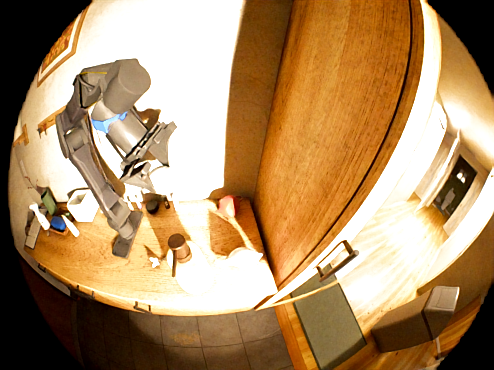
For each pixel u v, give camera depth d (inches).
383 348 19.77
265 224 20.85
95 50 4.57
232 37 10.55
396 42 2.45
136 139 7.22
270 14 9.07
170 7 5.69
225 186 23.50
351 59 5.35
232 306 20.65
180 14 6.88
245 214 23.05
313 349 27.06
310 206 10.85
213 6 7.25
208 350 24.65
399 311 25.75
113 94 4.12
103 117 5.05
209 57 11.57
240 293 14.12
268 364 23.39
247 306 24.08
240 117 17.17
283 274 15.37
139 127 7.31
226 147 19.34
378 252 58.23
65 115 4.37
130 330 20.54
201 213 21.68
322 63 7.60
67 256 8.31
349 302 39.83
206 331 29.30
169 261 10.20
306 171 11.19
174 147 17.27
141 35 6.87
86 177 8.87
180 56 10.52
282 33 10.98
